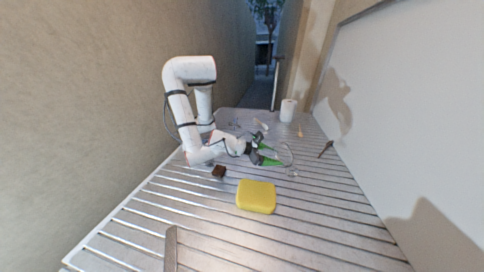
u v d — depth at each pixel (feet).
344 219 1.674
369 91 2.054
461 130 1.045
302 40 4.530
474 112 0.990
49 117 1.742
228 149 1.490
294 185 2.097
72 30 1.868
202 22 5.227
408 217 1.345
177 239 1.512
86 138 2.128
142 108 3.043
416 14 1.480
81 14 1.940
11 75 1.458
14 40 1.455
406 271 1.247
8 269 1.554
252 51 19.750
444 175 1.115
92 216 2.306
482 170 0.926
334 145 2.904
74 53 1.908
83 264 1.347
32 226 1.693
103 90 2.287
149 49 3.073
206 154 1.668
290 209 1.773
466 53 1.063
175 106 1.596
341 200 1.864
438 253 1.100
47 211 1.803
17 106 1.511
